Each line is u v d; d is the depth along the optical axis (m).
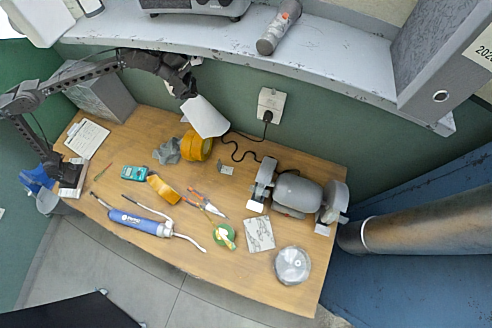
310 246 0.735
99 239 1.582
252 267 0.710
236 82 0.654
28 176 0.730
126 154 0.903
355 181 0.968
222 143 0.916
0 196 1.020
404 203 0.673
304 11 0.353
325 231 0.661
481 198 0.251
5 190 1.053
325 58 0.293
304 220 0.775
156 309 1.372
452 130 0.244
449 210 0.320
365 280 0.741
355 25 0.335
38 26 0.080
